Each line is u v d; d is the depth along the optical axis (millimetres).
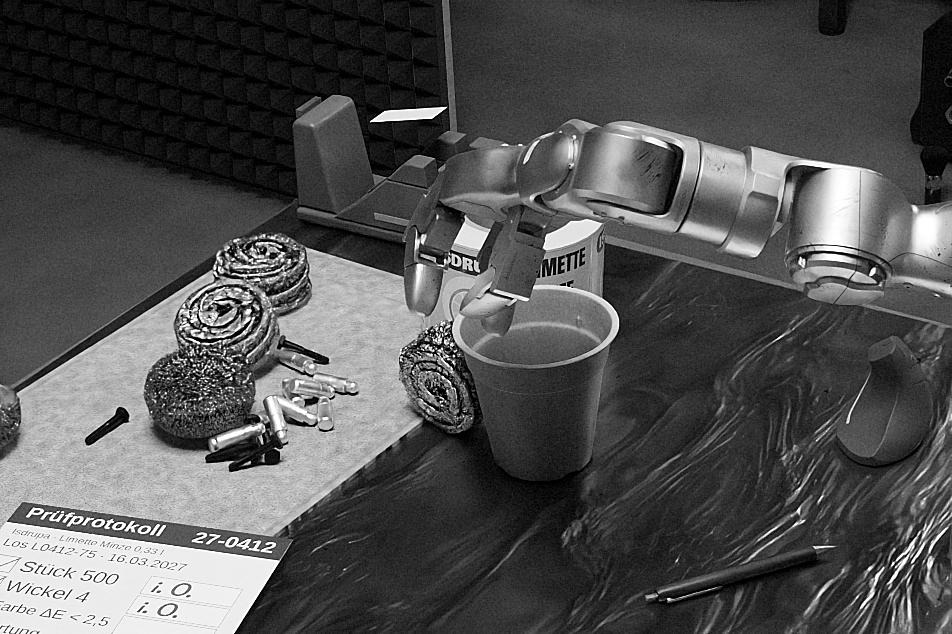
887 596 1564
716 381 1811
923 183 3951
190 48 3957
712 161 1406
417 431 1772
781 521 1645
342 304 1939
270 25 3814
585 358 1636
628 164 1394
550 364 1630
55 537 1661
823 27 4512
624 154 1395
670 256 1991
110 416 1806
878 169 4006
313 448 1752
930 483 1676
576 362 1633
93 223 3987
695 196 1400
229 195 4052
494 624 1560
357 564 1628
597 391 1684
